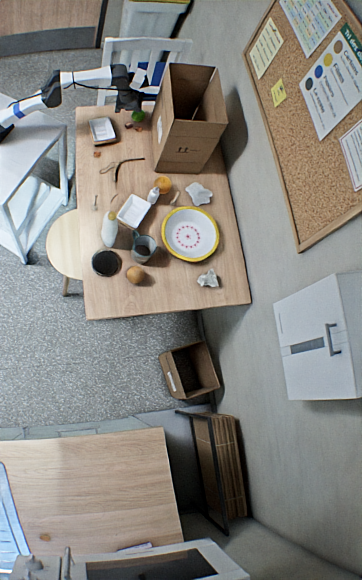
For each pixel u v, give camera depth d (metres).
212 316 2.078
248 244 1.589
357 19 0.744
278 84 1.184
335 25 0.835
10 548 0.989
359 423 0.974
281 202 1.306
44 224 2.083
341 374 0.855
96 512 1.109
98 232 1.511
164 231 1.526
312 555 1.148
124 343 2.172
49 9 2.077
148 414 2.074
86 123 1.612
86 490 1.123
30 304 2.093
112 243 1.476
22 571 0.582
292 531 1.329
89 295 1.447
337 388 0.871
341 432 1.055
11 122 1.348
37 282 2.131
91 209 1.526
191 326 2.286
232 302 1.574
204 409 2.152
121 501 1.140
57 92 1.250
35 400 1.975
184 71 1.408
